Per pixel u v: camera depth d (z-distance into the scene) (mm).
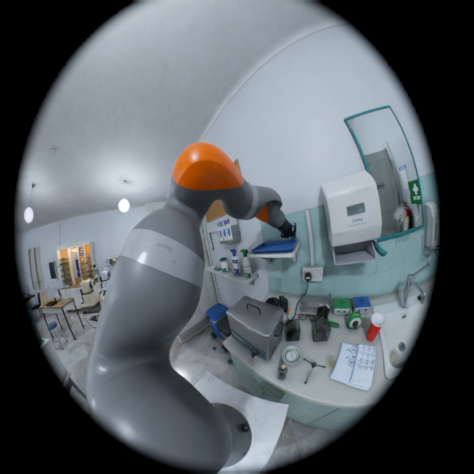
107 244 2003
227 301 1395
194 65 384
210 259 1594
